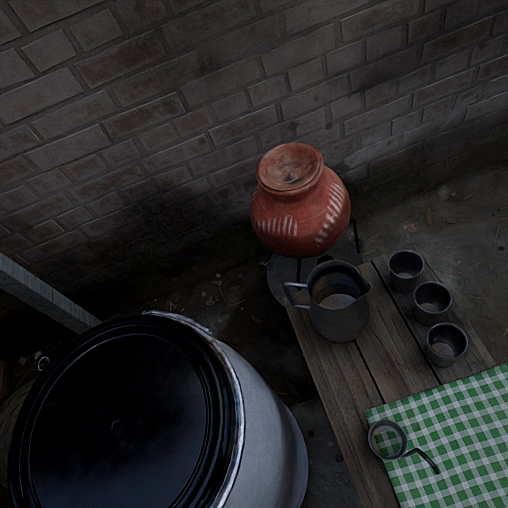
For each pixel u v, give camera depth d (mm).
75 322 1701
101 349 829
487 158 1875
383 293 977
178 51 1099
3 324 1826
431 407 830
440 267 1738
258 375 958
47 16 947
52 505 699
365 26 1194
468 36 1323
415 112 1521
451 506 744
